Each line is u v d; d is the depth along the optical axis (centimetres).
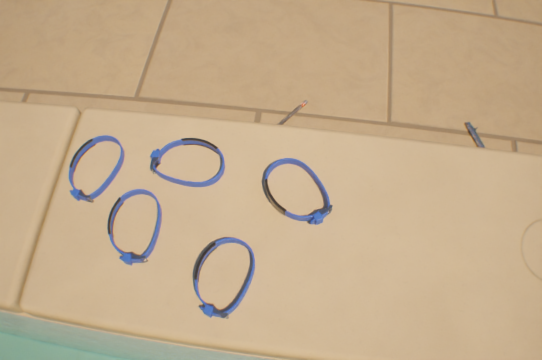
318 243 50.0
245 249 49.8
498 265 48.5
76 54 129.2
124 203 52.2
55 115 57.5
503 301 46.8
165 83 123.7
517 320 45.9
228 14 134.0
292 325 46.4
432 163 53.8
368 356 44.9
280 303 47.3
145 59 127.7
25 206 52.2
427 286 47.7
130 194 52.0
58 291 48.0
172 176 53.6
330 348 45.3
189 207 51.9
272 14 133.7
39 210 52.2
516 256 48.8
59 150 55.5
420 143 54.9
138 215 51.6
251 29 131.3
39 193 52.9
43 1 139.3
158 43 129.9
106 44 130.5
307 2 135.6
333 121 118.0
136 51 129.0
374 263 48.9
